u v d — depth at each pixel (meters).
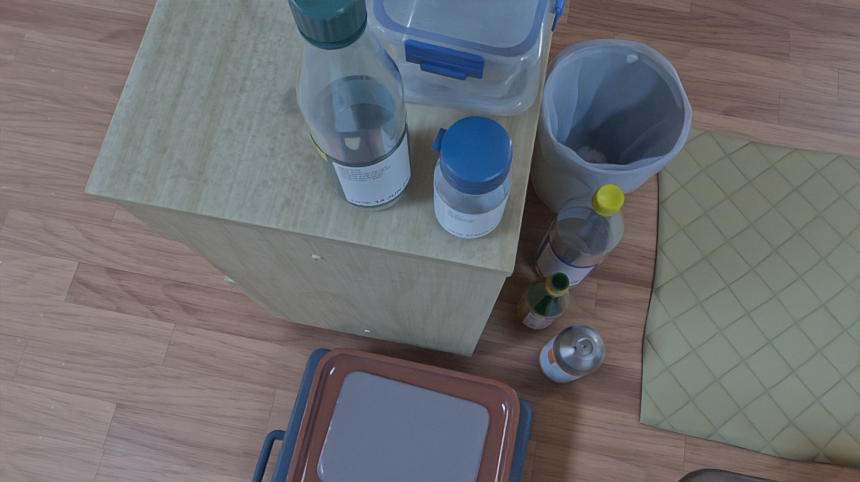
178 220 0.497
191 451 0.954
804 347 0.997
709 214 1.061
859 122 1.115
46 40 1.163
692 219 1.059
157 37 0.493
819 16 1.179
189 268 1.037
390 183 0.405
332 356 0.854
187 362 0.992
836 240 1.048
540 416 0.969
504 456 0.820
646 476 0.944
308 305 0.786
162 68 0.485
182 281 1.030
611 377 0.986
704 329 1.005
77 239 1.051
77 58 1.152
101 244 1.049
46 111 1.120
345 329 0.940
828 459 0.948
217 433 0.961
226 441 0.958
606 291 1.026
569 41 1.163
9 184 1.080
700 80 1.139
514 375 0.987
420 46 0.355
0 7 1.184
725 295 1.021
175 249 1.046
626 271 1.036
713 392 0.976
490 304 0.571
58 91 1.132
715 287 1.025
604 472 0.945
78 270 1.036
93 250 1.046
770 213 1.062
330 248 0.488
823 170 1.085
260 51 0.489
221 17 0.498
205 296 1.023
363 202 0.424
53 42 1.162
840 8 1.184
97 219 1.061
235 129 0.470
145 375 0.986
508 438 0.824
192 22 0.497
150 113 0.473
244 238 0.512
